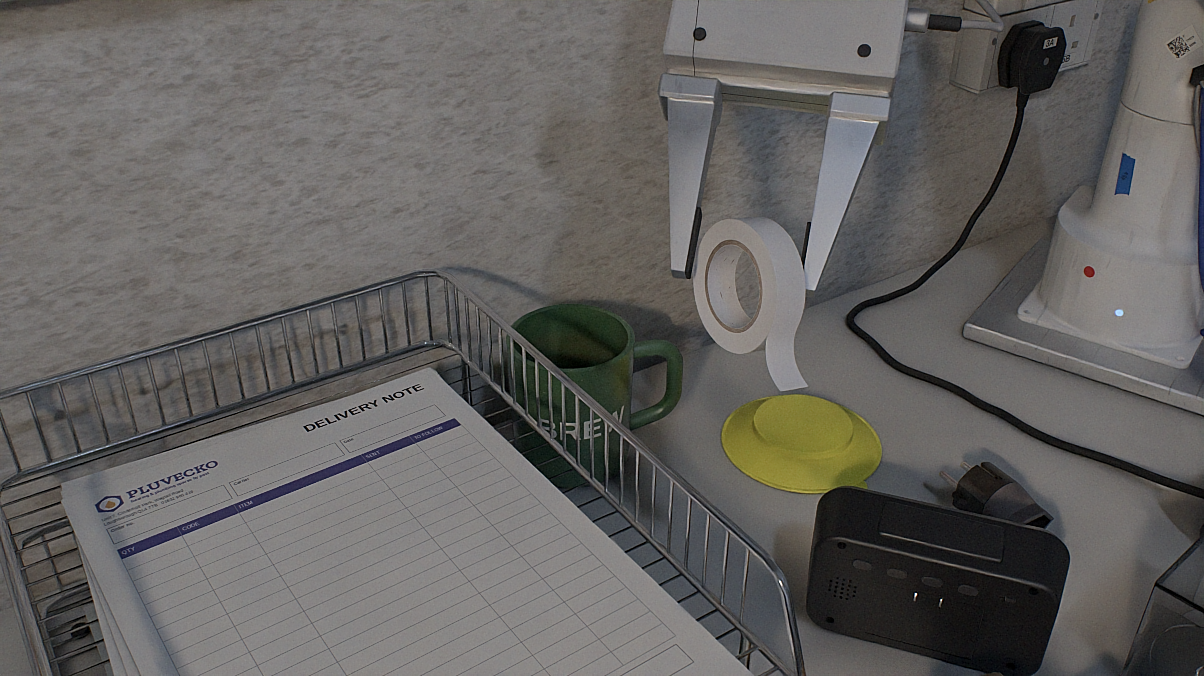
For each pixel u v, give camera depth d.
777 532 0.689
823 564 0.594
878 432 0.777
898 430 0.779
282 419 0.619
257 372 0.680
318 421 0.615
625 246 0.805
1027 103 1.004
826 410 0.768
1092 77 1.043
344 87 0.628
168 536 0.536
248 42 0.586
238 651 0.475
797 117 0.845
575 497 0.716
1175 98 0.765
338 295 0.641
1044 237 1.034
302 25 0.598
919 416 0.793
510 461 0.586
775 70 0.508
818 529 0.597
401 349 0.684
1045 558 0.566
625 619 0.491
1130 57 0.788
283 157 0.626
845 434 0.745
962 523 0.582
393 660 0.471
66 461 0.592
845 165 0.499
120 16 0.545
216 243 0.627
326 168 0.644
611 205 0.779
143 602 0.499
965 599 0.573
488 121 0.691
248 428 0.613
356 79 0.629
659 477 0.734
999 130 0.998
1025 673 0.584
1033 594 0.557
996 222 1.063
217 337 0.654
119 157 0.575
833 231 0.494
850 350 0.867
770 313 0.480
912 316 0.911
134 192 0.588
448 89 0.665
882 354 0.853
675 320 0.871
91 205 0.578
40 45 0.531
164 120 0.580
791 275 0.479
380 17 0.621
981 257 1.000
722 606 0.502
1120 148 0.808
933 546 0.572
